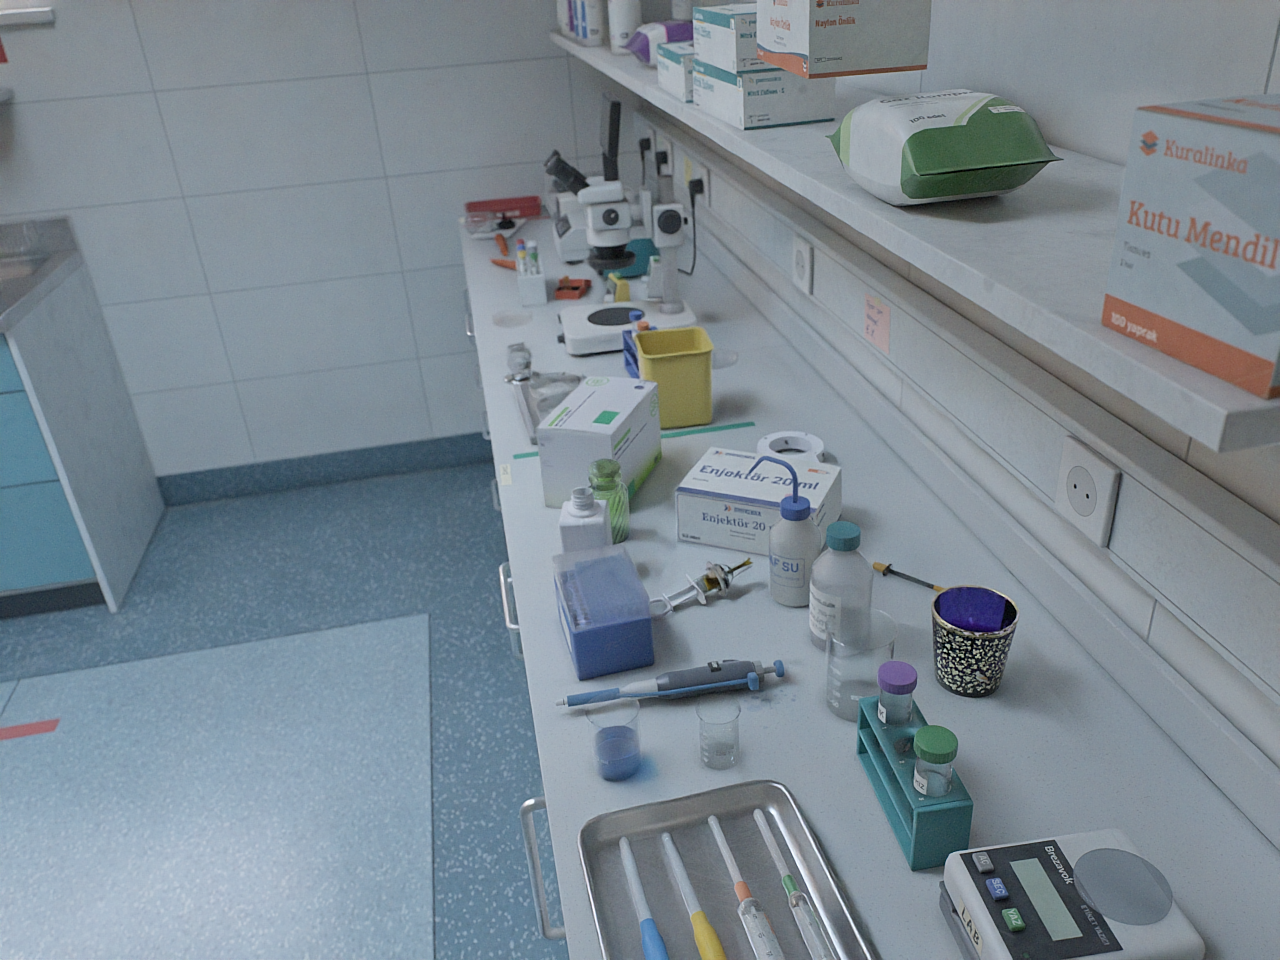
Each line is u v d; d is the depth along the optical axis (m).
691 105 1.454
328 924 1.921
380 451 3.525
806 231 1.702
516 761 2.276
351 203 3.137
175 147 2.968
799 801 0.936
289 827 2.143
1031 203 0.841
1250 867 0.842
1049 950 0.706
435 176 3.150
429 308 3.335
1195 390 0.498
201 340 3.236
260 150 3.017
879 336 1.451
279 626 2.799
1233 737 0.892
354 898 1.970
